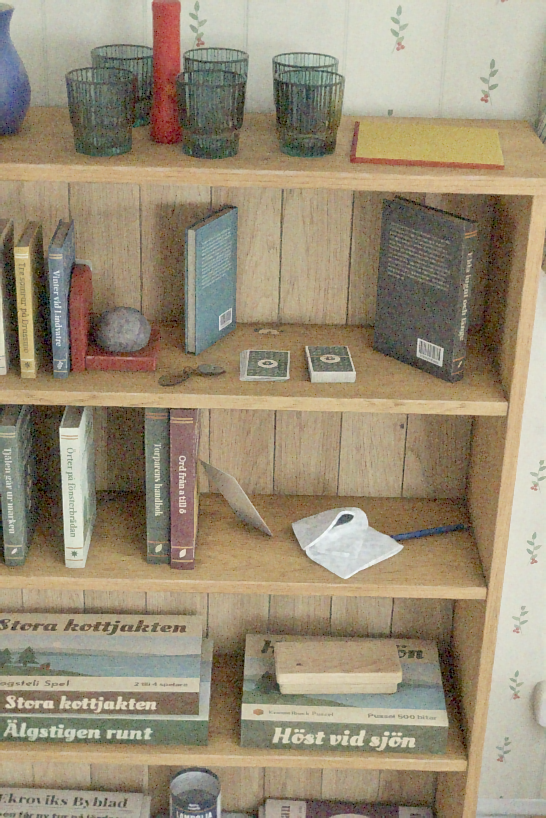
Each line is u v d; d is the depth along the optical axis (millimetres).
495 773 2382
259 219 1919
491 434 1894
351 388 1794
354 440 2069
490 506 1888
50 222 1920
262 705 2040
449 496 2111
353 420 2055
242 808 2380
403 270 1823
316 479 2098
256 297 1969
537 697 2280
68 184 1903
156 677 2029
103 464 2087
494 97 1872
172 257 1943
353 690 2066
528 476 2127
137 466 2088
